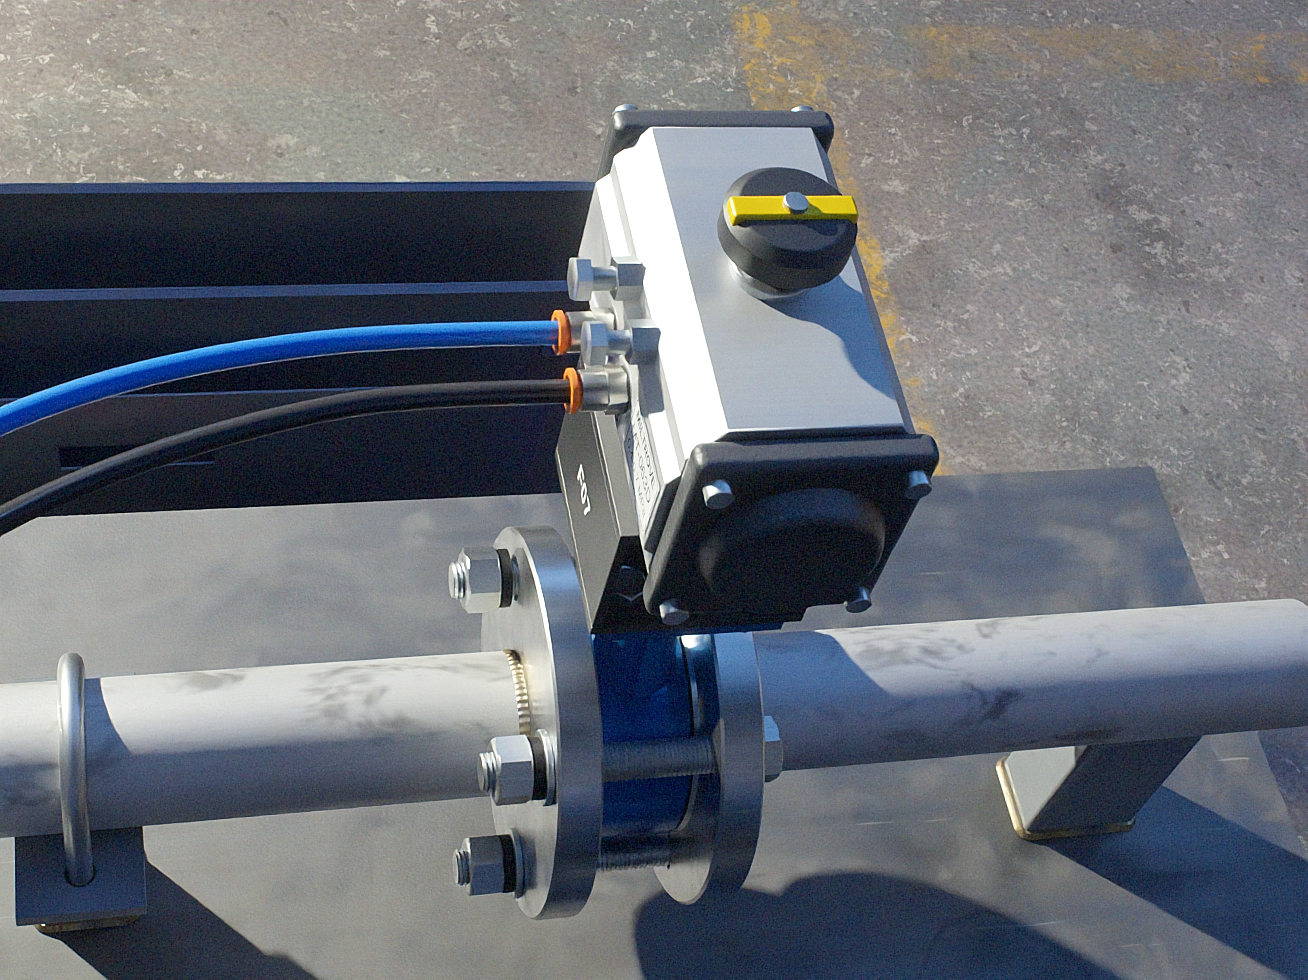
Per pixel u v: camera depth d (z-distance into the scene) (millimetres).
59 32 2221
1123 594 1111
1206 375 2256
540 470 1485
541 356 1340
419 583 1027
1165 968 982
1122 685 891
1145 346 2264
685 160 650
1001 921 979
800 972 944
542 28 2375
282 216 1297
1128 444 2173
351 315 1258
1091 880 1002
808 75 2418
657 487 612
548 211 1340
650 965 931
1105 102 2495
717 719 792
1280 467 2197
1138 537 1136
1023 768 1005
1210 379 2254
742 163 655
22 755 769
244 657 983
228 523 1026
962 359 2198
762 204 604
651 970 930
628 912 944
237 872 919
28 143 2119
